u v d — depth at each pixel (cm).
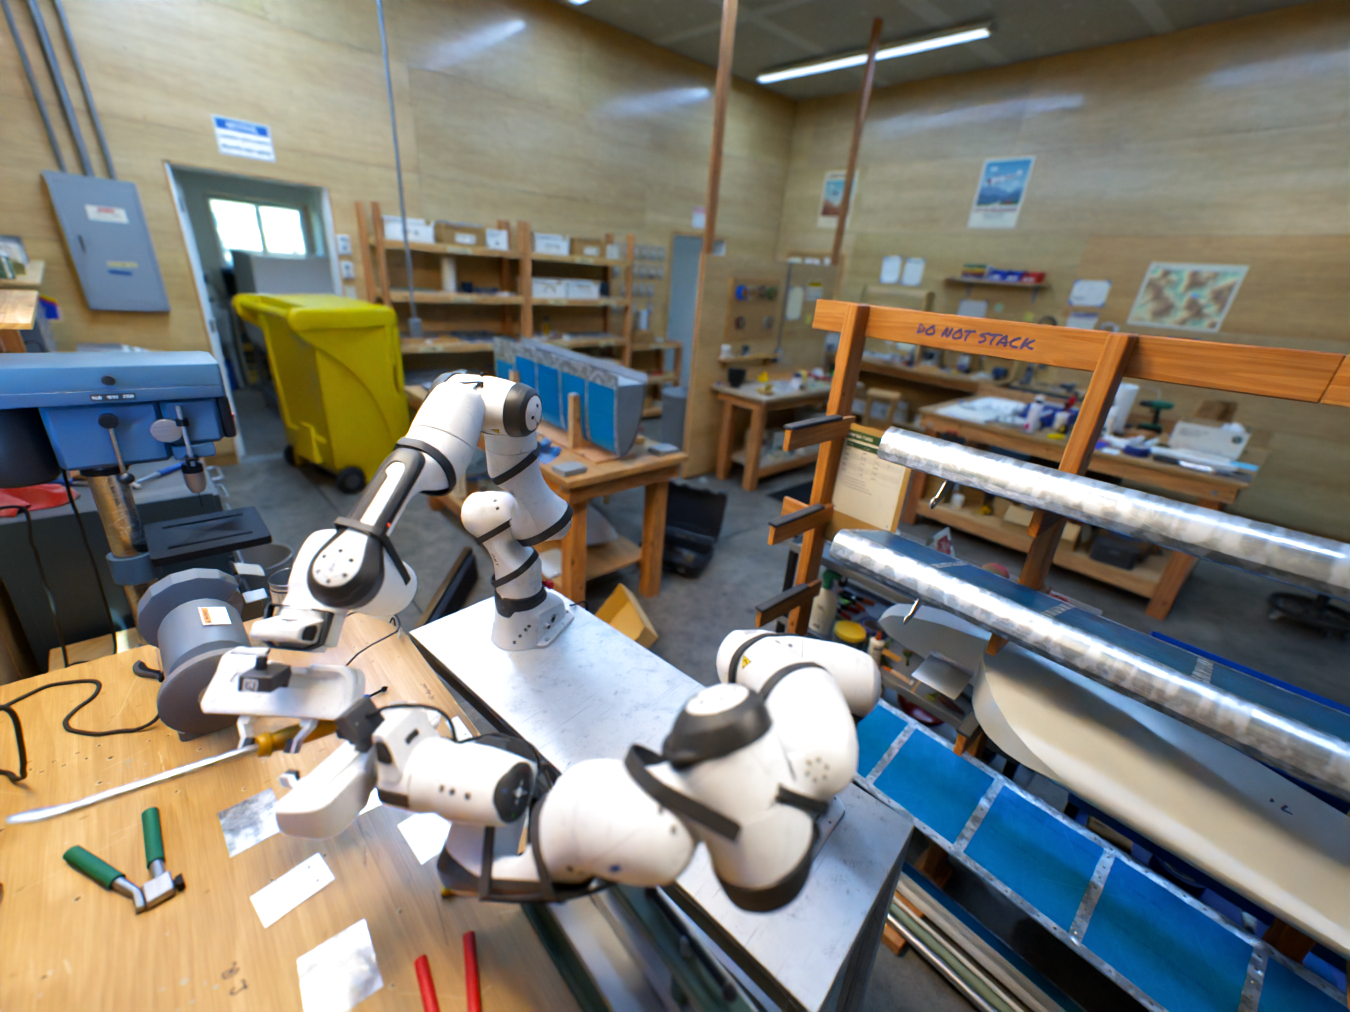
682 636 298.9
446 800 70.8
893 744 168.9
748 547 398.8
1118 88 519.4
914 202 656.3
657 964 72.8
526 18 500.0
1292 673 317.4
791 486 517.3
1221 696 102.8
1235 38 469.2
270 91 408.8
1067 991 166.7
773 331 527.0
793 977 83.3
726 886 58.6
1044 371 596.0
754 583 354.4
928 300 656.4
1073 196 553.6
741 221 740.4
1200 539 98.1
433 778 72.2
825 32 525.0
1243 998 119.8
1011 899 135.4
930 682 154.1
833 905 92.8
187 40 378.2
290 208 691.4
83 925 82.5
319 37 417.1
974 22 487.6
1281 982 121.4
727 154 690.4
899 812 153.3
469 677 133.1
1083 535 376.7
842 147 705.1
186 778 103.0
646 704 129.4
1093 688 134.3
